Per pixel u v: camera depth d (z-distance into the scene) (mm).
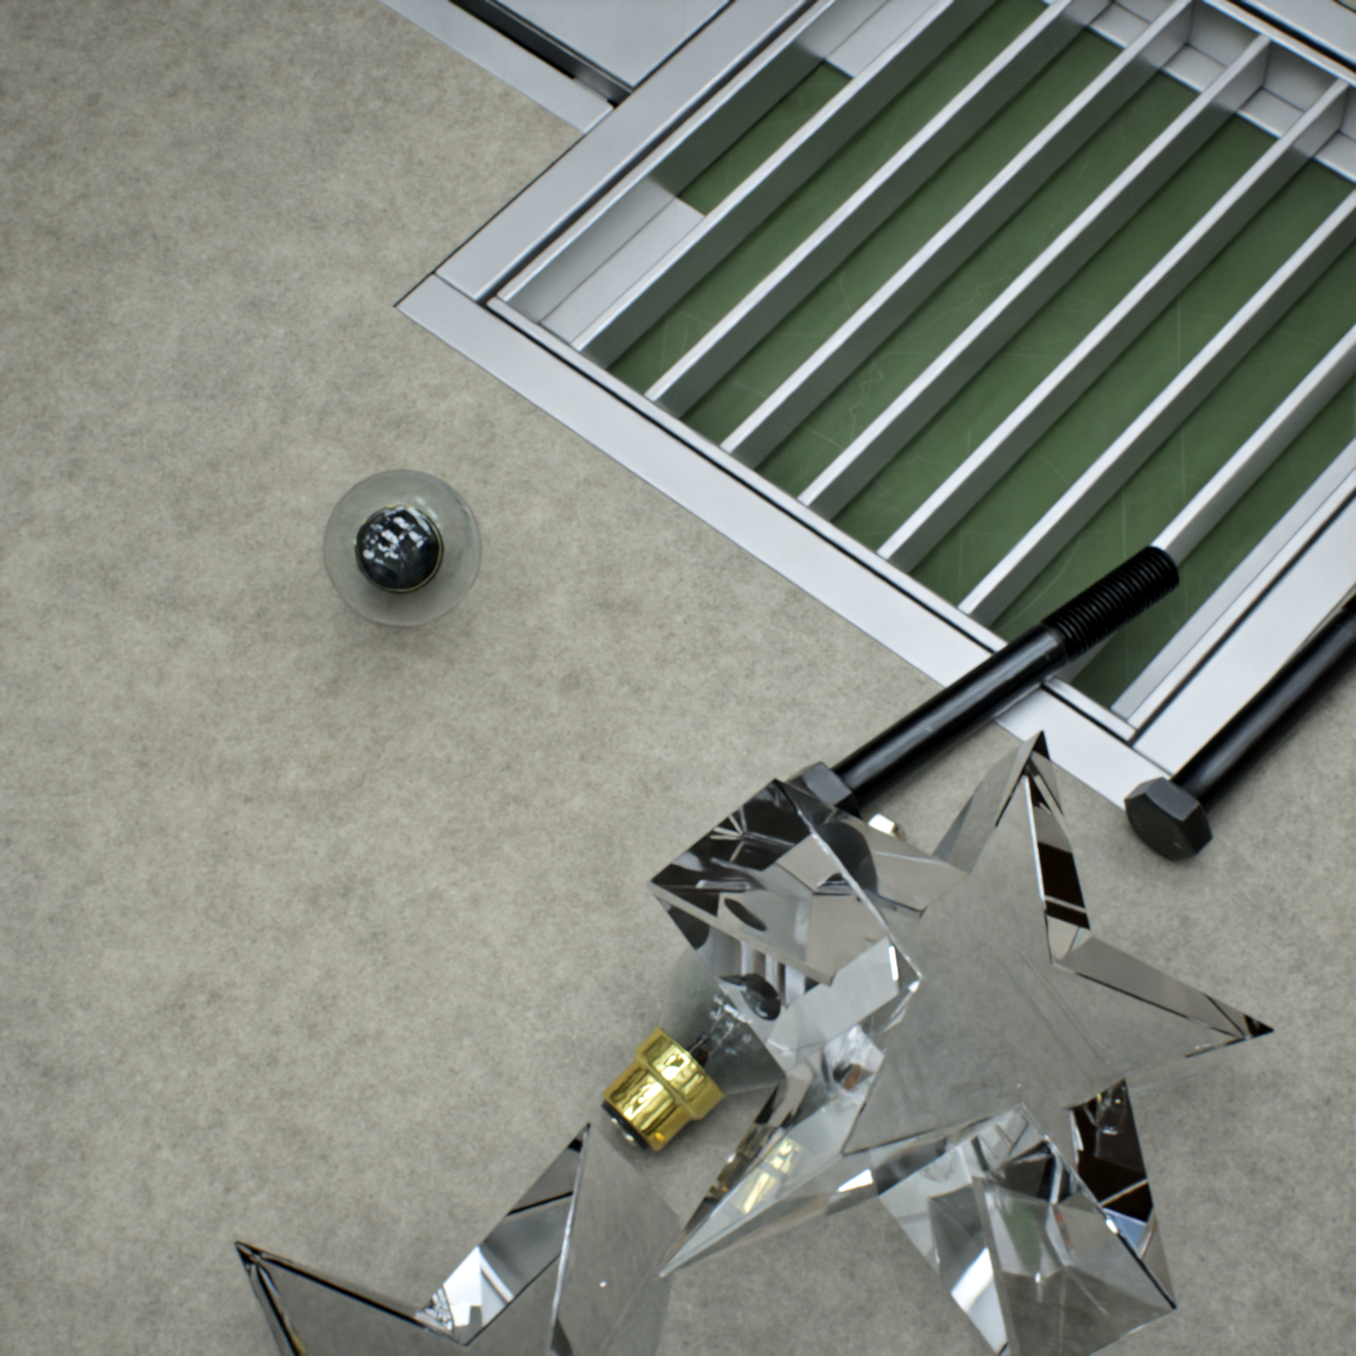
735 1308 848
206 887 920
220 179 1061
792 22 1098
